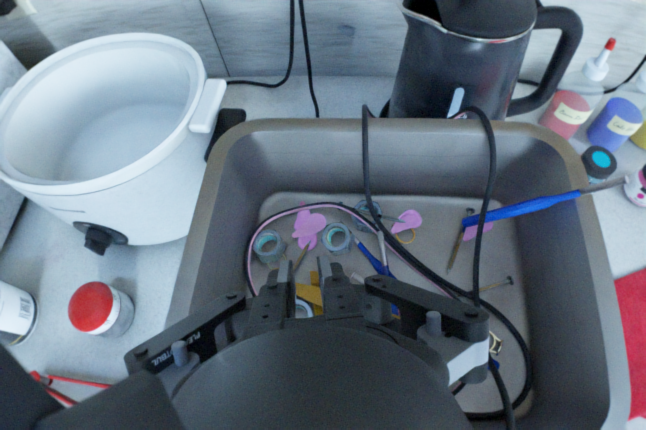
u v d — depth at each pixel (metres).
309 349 0.064
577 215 0.253
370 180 0.364
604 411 0.195
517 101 0.443
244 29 0.548
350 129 0.308
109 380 0.406
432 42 0.329
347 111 0.552
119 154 0.500
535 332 0.296
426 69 0.355
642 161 0.460
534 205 0.279
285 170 0.364
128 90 0.499
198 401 0.059
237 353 0.068
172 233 0.444
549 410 0.252
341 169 0.353
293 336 0.069
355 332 0.072
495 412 0.278
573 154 0.274
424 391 0.060
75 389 0.404
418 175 0.349
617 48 0.474
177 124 0.360
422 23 0.325
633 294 0.380
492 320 0.317
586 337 0.229
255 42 0.569
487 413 0.278
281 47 0.573
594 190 0.237
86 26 0.558
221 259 0.302
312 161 0.347
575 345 0.239
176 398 0.069
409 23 0.339
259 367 0.061
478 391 0.292
